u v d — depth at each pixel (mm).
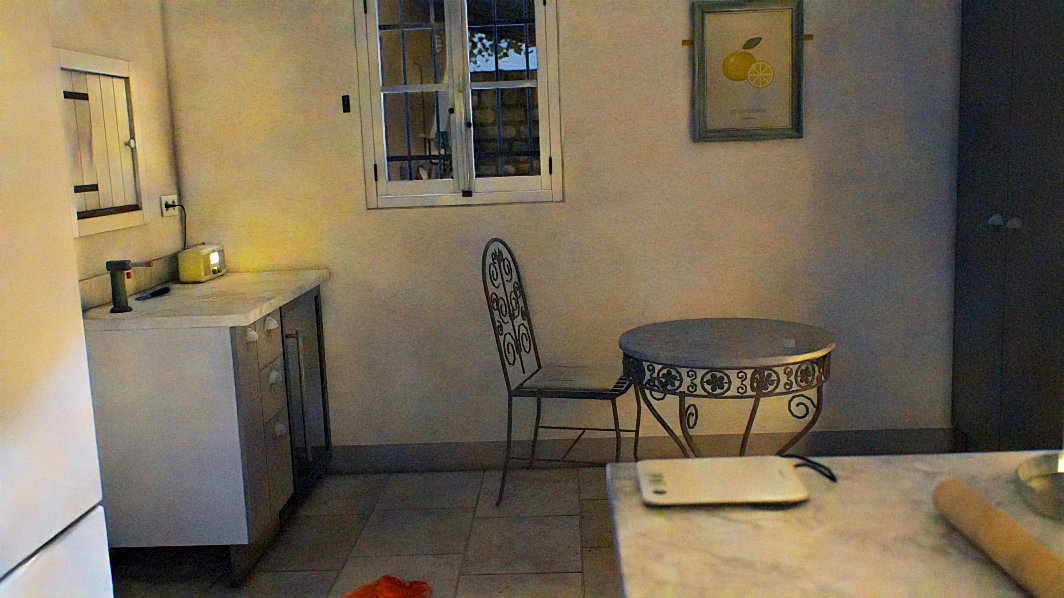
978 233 3872
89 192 3391
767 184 4097
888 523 1234
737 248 4142
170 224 4070
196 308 3240
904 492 1338
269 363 3459
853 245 4126
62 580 1921
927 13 3973
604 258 4165
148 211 3822
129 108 3713
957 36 3983
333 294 4223
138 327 3107
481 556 3411
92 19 3452
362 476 4305
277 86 4093
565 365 4084
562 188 4139
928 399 4218
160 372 3132
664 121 4069
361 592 2639
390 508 3906
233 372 3131
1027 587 1018
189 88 4105
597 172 4110
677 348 3094
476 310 4215
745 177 4095
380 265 4197
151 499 3199
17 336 1794
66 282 1976
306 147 4129
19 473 1785
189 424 3156
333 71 4077
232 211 4180
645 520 1276
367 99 4104
